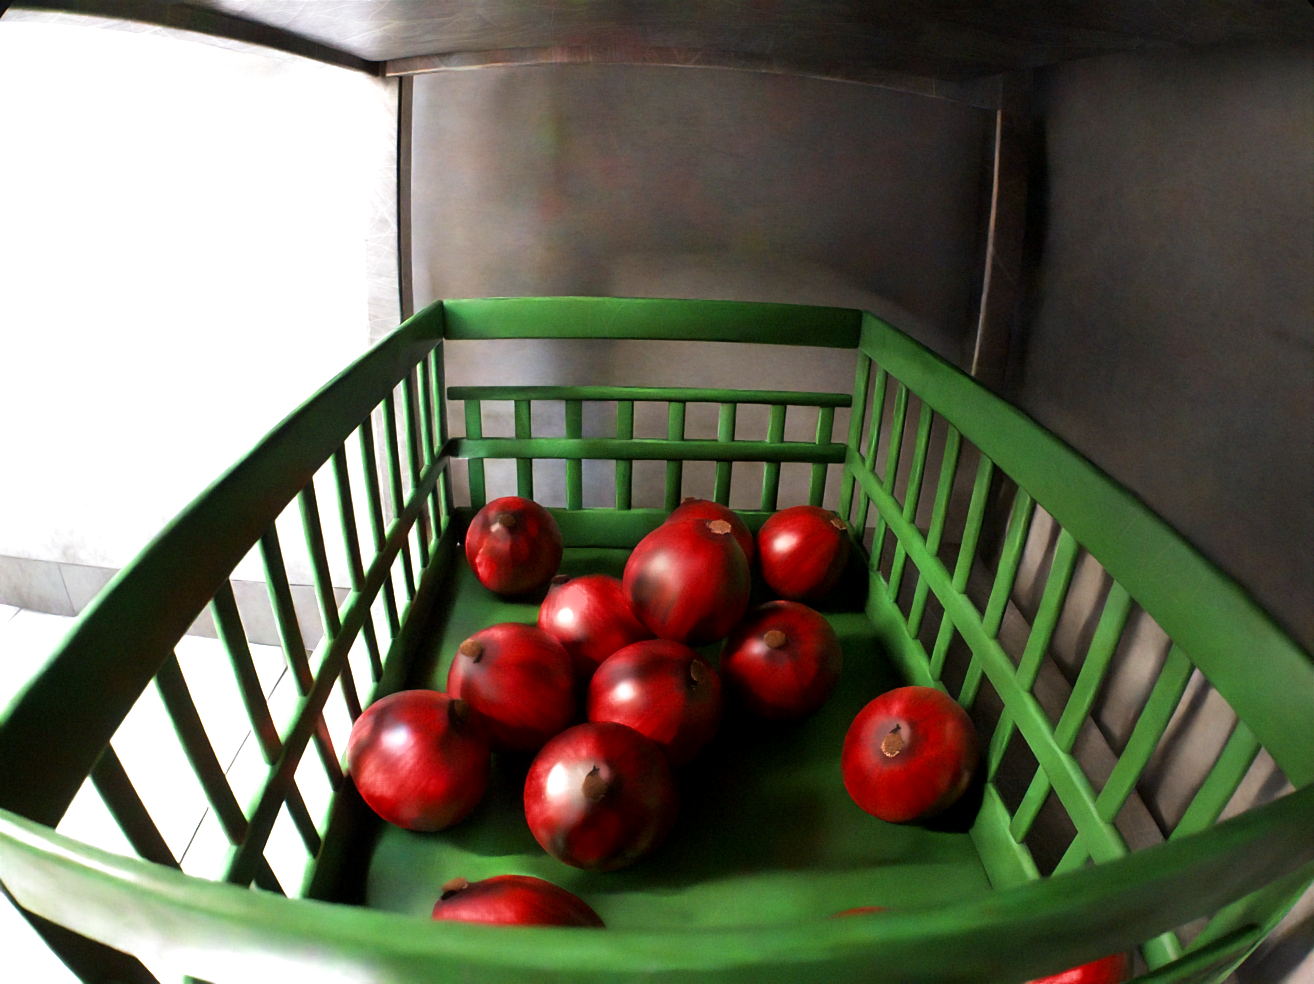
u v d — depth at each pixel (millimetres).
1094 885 96
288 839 357
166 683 188
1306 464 289
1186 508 411
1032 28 290
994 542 728
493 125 615
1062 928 98
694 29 432
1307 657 147
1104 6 218
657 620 425
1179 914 106
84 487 763
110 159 585
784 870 351
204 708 737
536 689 389
